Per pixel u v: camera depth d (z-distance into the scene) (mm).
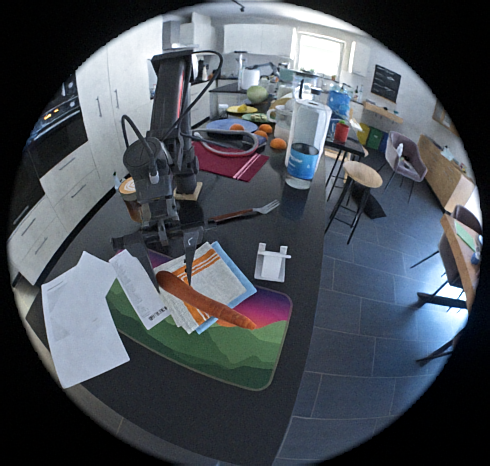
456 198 1969
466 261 670
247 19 2421
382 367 1004
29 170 843
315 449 671
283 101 1118
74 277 406
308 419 829
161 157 273
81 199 1524
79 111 1108
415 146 2022
